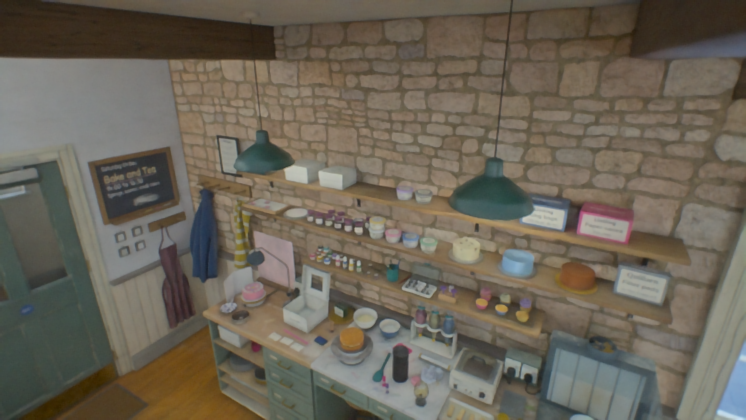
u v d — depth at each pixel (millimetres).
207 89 3197
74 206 2905
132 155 3199
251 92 2948
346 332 2436
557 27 1811
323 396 2609
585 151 1906
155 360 3641
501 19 1925
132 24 1882
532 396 2172
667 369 2009
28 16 1546
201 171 3574
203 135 3407
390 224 2643
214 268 3533
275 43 2693
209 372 3501
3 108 2475
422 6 1724
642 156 1788
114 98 3028
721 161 1655
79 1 1599
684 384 1956
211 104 3229
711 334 1798
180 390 3308
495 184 1478
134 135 3207
